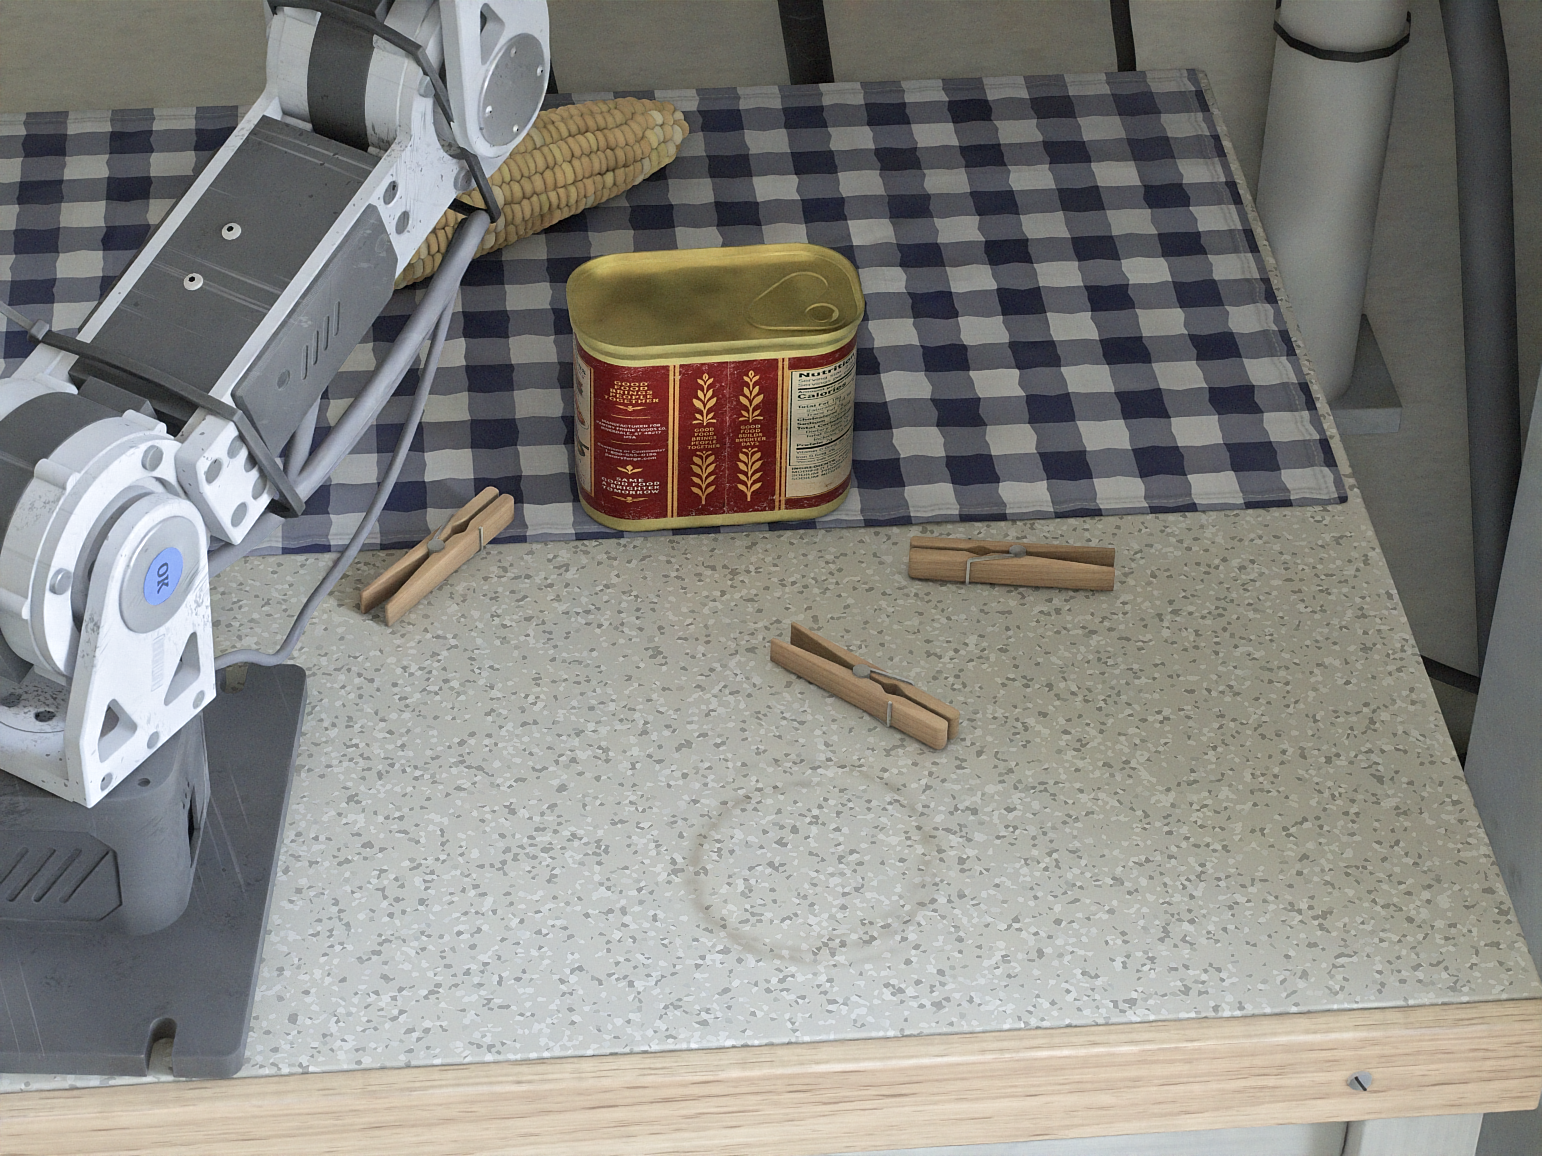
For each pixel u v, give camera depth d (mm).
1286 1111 1149
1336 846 1195
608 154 1444
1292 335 1415
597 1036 1123
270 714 1219
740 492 1303
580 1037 1122
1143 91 1547
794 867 1182
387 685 1246
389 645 1262
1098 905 1172
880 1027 1128
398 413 1363
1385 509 1828
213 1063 1102
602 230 1458
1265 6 1635
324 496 1324
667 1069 1113
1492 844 1712
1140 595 1292
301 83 1156
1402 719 1244
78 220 1455
